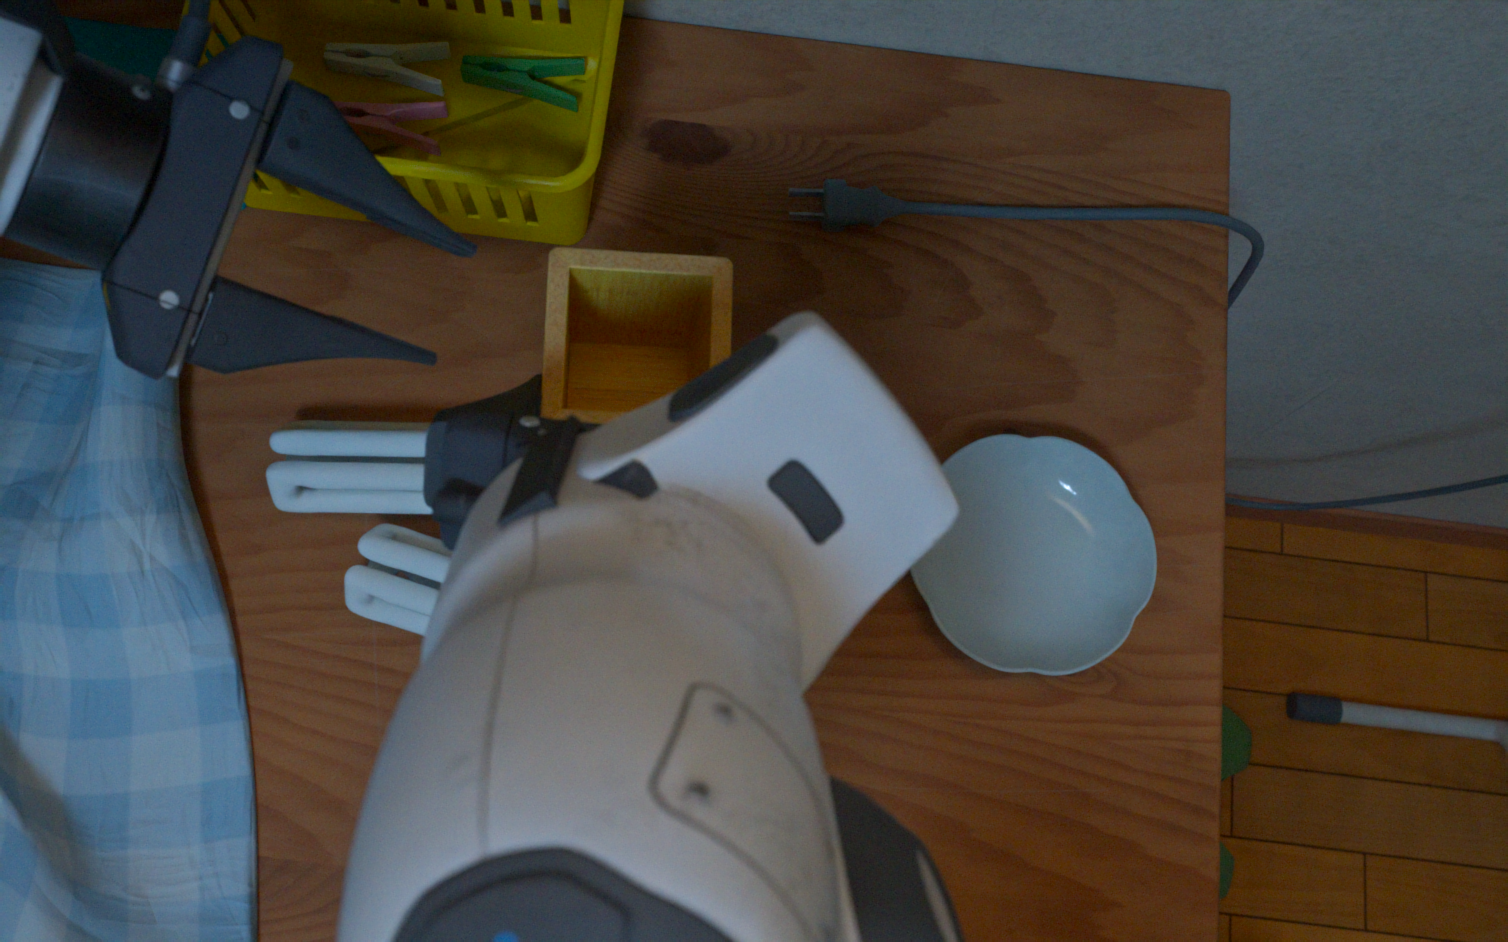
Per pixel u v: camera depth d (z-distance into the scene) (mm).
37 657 602
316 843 597
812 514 323
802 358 318
